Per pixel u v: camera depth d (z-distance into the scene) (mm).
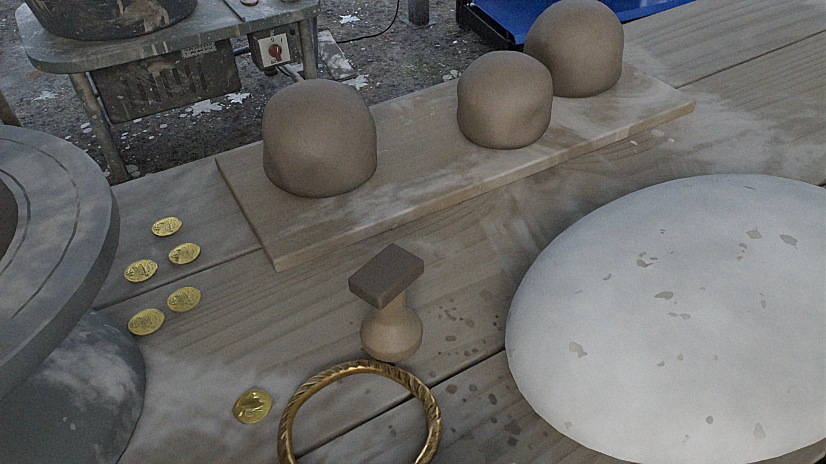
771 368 269
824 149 460
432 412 297
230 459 290
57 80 2413
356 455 290
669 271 303
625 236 328
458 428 298
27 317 208
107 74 1735
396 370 316
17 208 252
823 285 297
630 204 356
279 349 337
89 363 310
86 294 224
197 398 316
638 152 465
